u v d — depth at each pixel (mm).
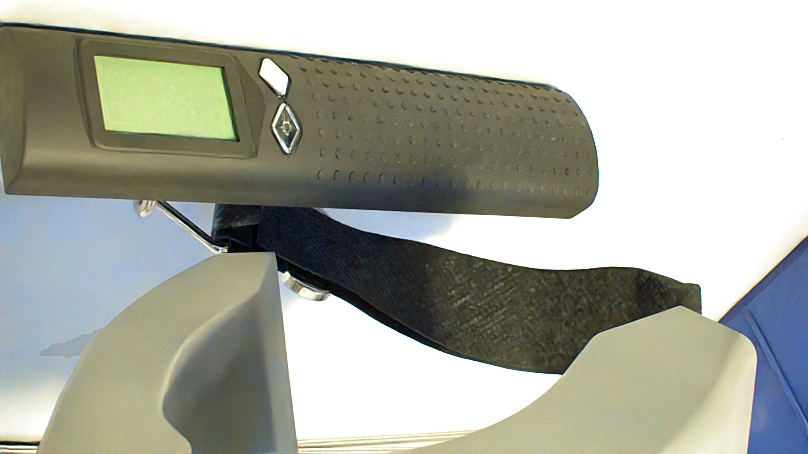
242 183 277
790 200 469
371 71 307
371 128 296
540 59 341
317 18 296
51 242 328
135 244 343
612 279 326
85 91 258
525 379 514
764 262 508
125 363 215
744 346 228
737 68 380
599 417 198
